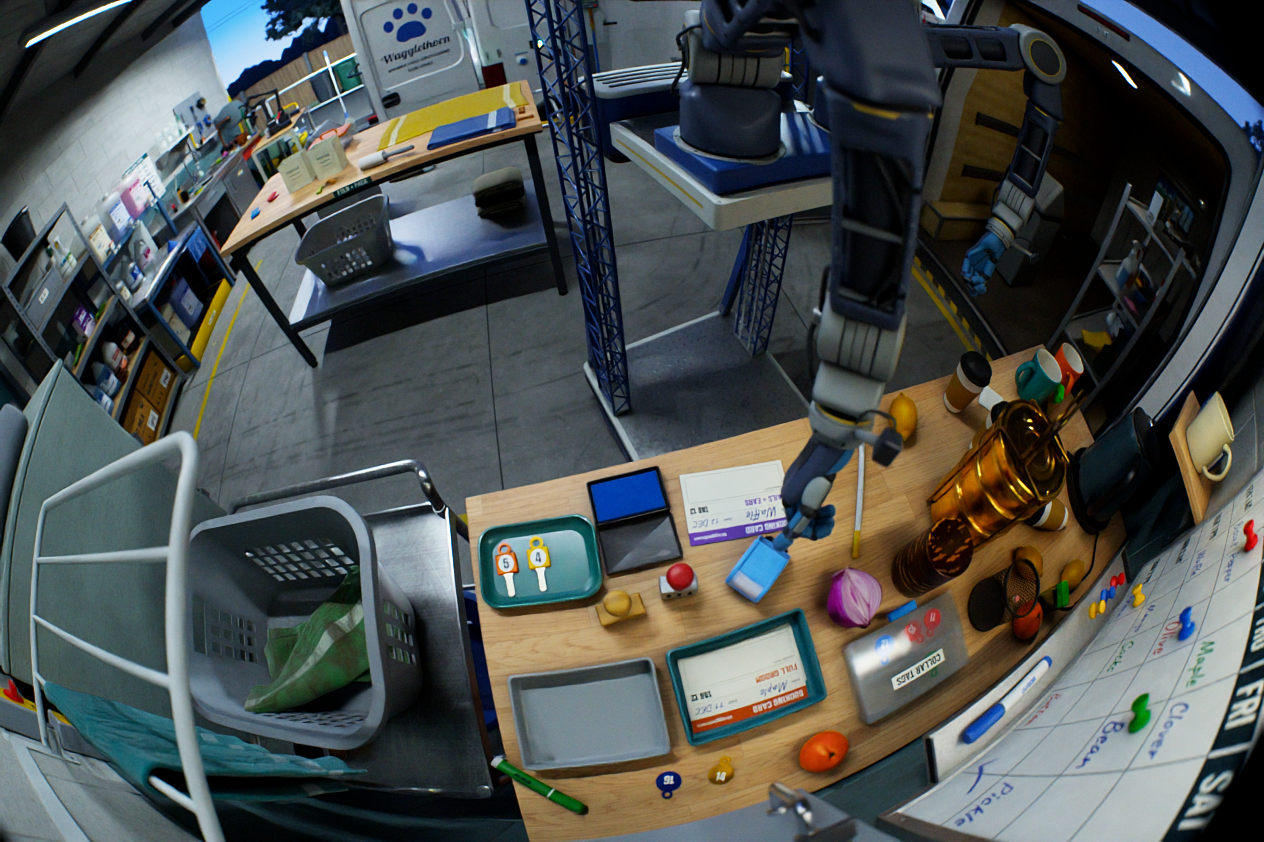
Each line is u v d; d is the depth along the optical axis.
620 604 0.474
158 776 0.107
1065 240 2.230
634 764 0.424
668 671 0.487
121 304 1.592
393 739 0.581
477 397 1.841
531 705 0.472
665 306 1.995
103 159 1.189
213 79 2.360
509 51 2.772
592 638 0.519
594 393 1.629
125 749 0.089
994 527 0.400
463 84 2.960
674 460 0.636
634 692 0.472
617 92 0.665
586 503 0.616
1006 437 0.362
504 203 1.995
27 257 0.575
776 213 0.577
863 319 0.316
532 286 2.155
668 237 2.257
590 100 0.689
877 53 0.149
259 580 0.690
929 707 0.386
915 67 0.147
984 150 1.725
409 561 0.766
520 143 3.123
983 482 0.401
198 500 0.855
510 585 0.557
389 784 0.528
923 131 0.172
